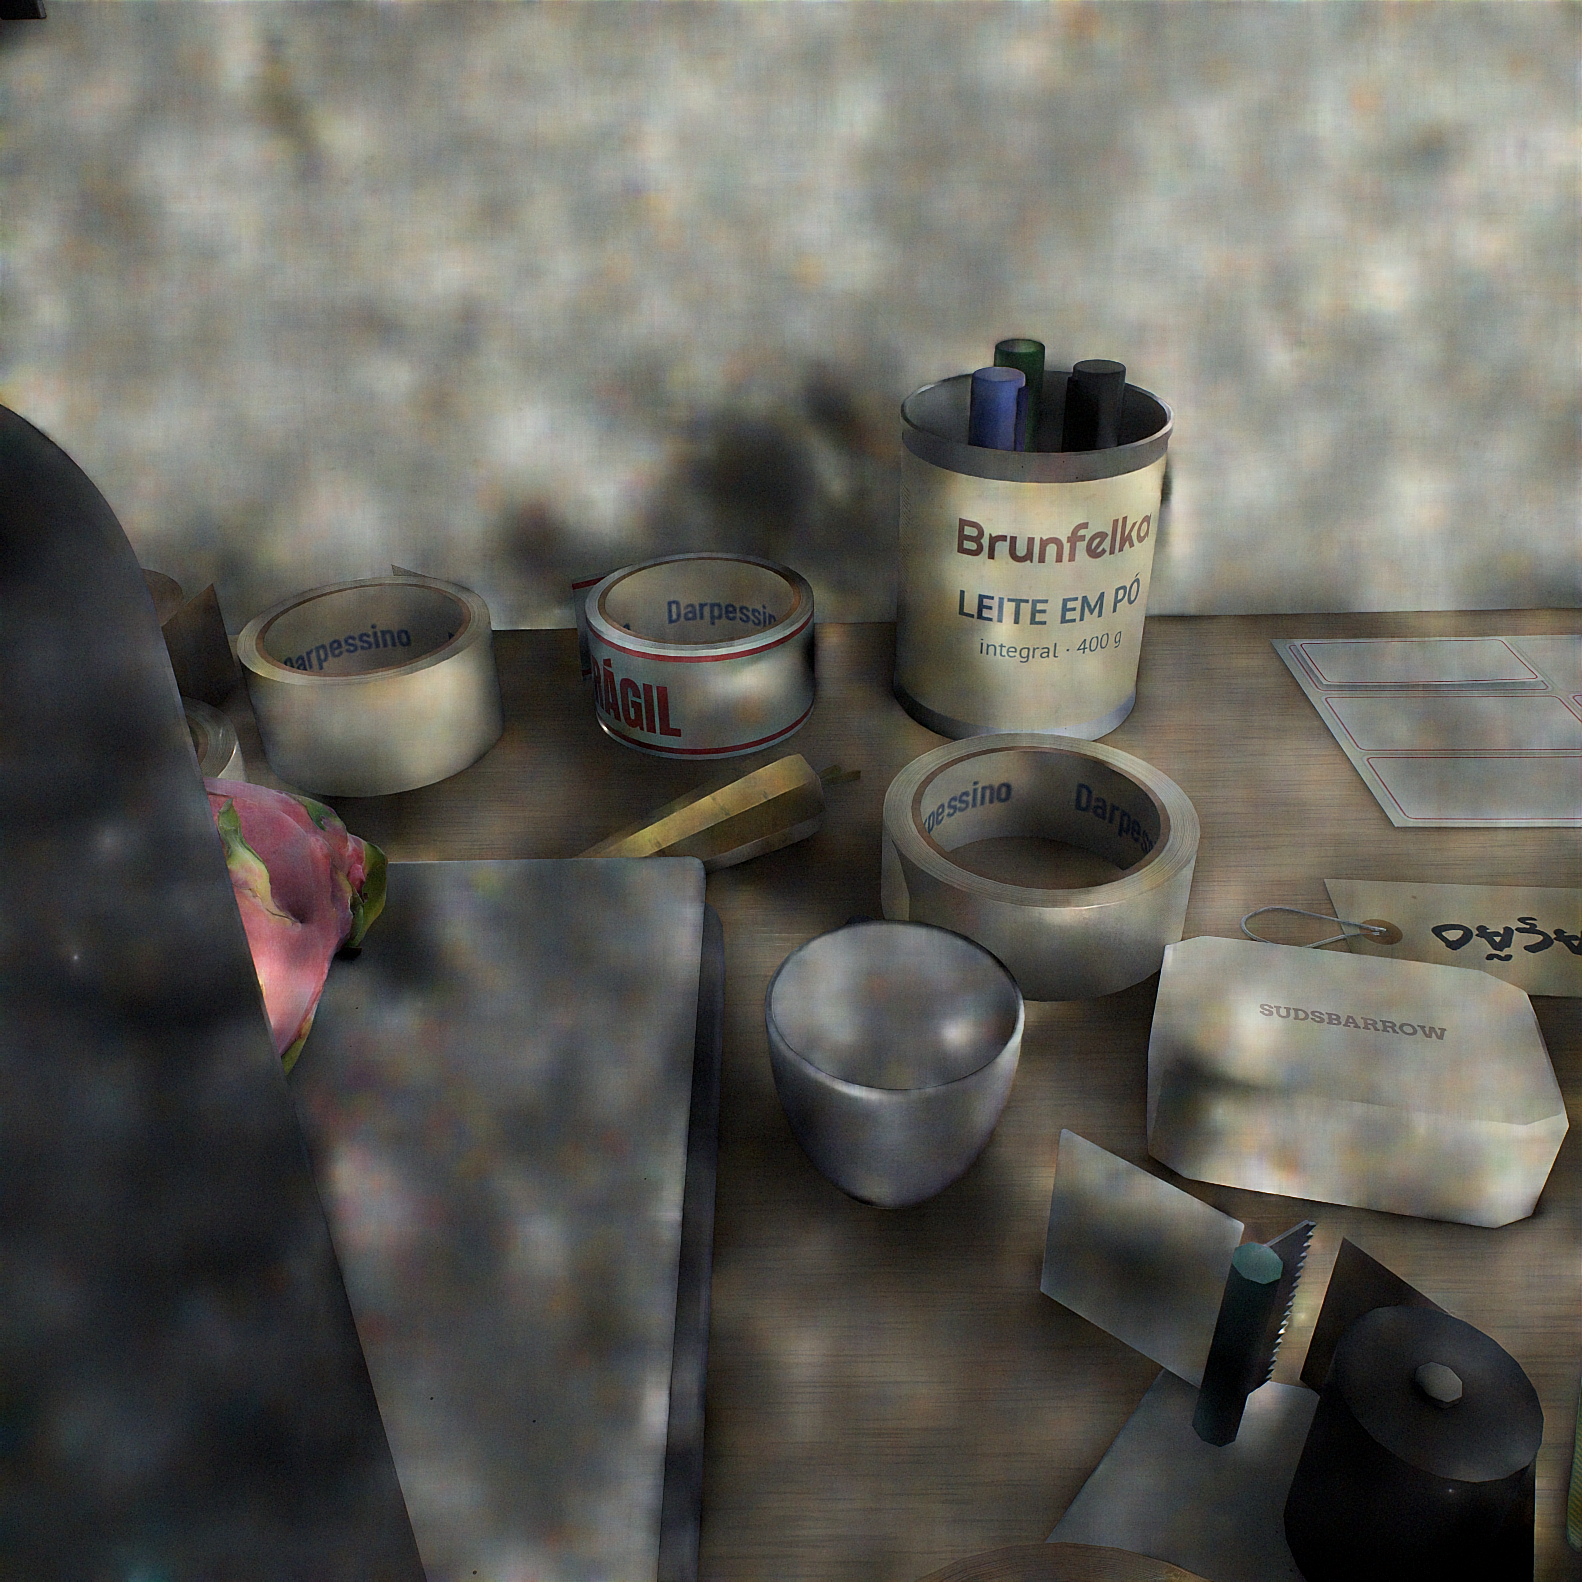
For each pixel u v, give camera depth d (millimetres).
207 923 103
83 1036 88
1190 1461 293
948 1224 349
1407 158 564
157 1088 96
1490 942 435
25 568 83
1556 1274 332
